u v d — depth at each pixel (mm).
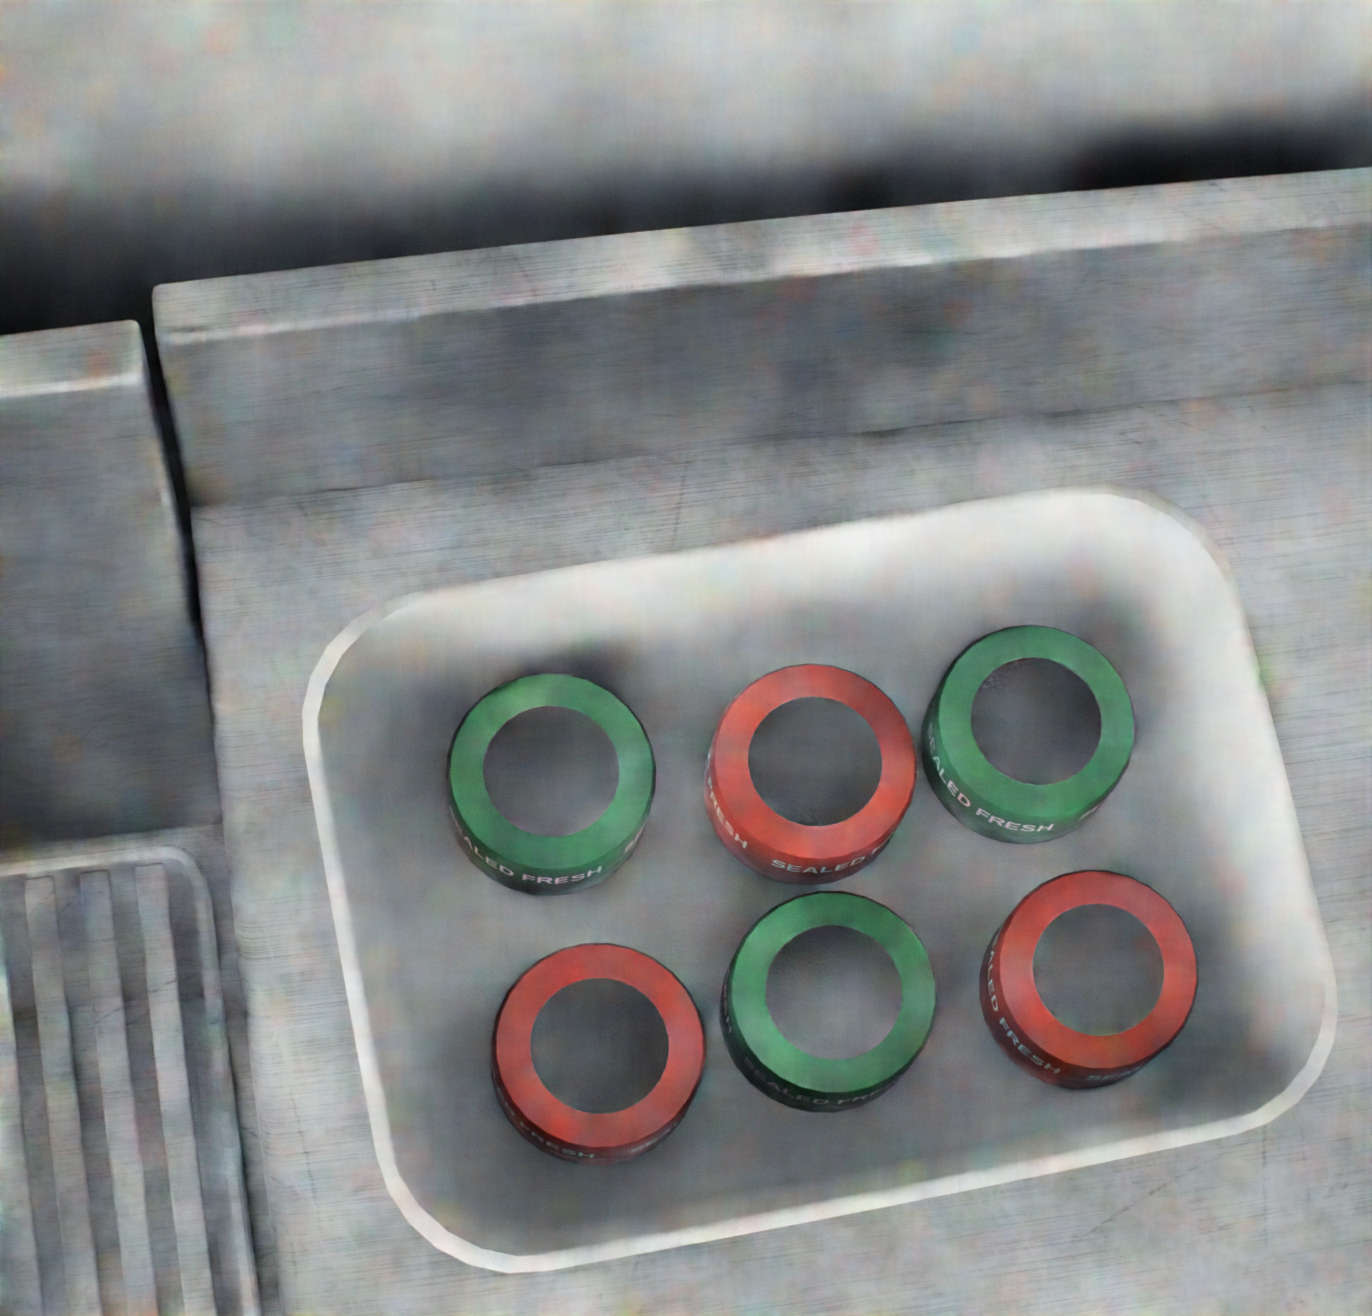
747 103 648
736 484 748
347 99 620
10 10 564
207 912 913
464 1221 662
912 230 662
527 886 704
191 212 658
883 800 700
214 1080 918
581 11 600
